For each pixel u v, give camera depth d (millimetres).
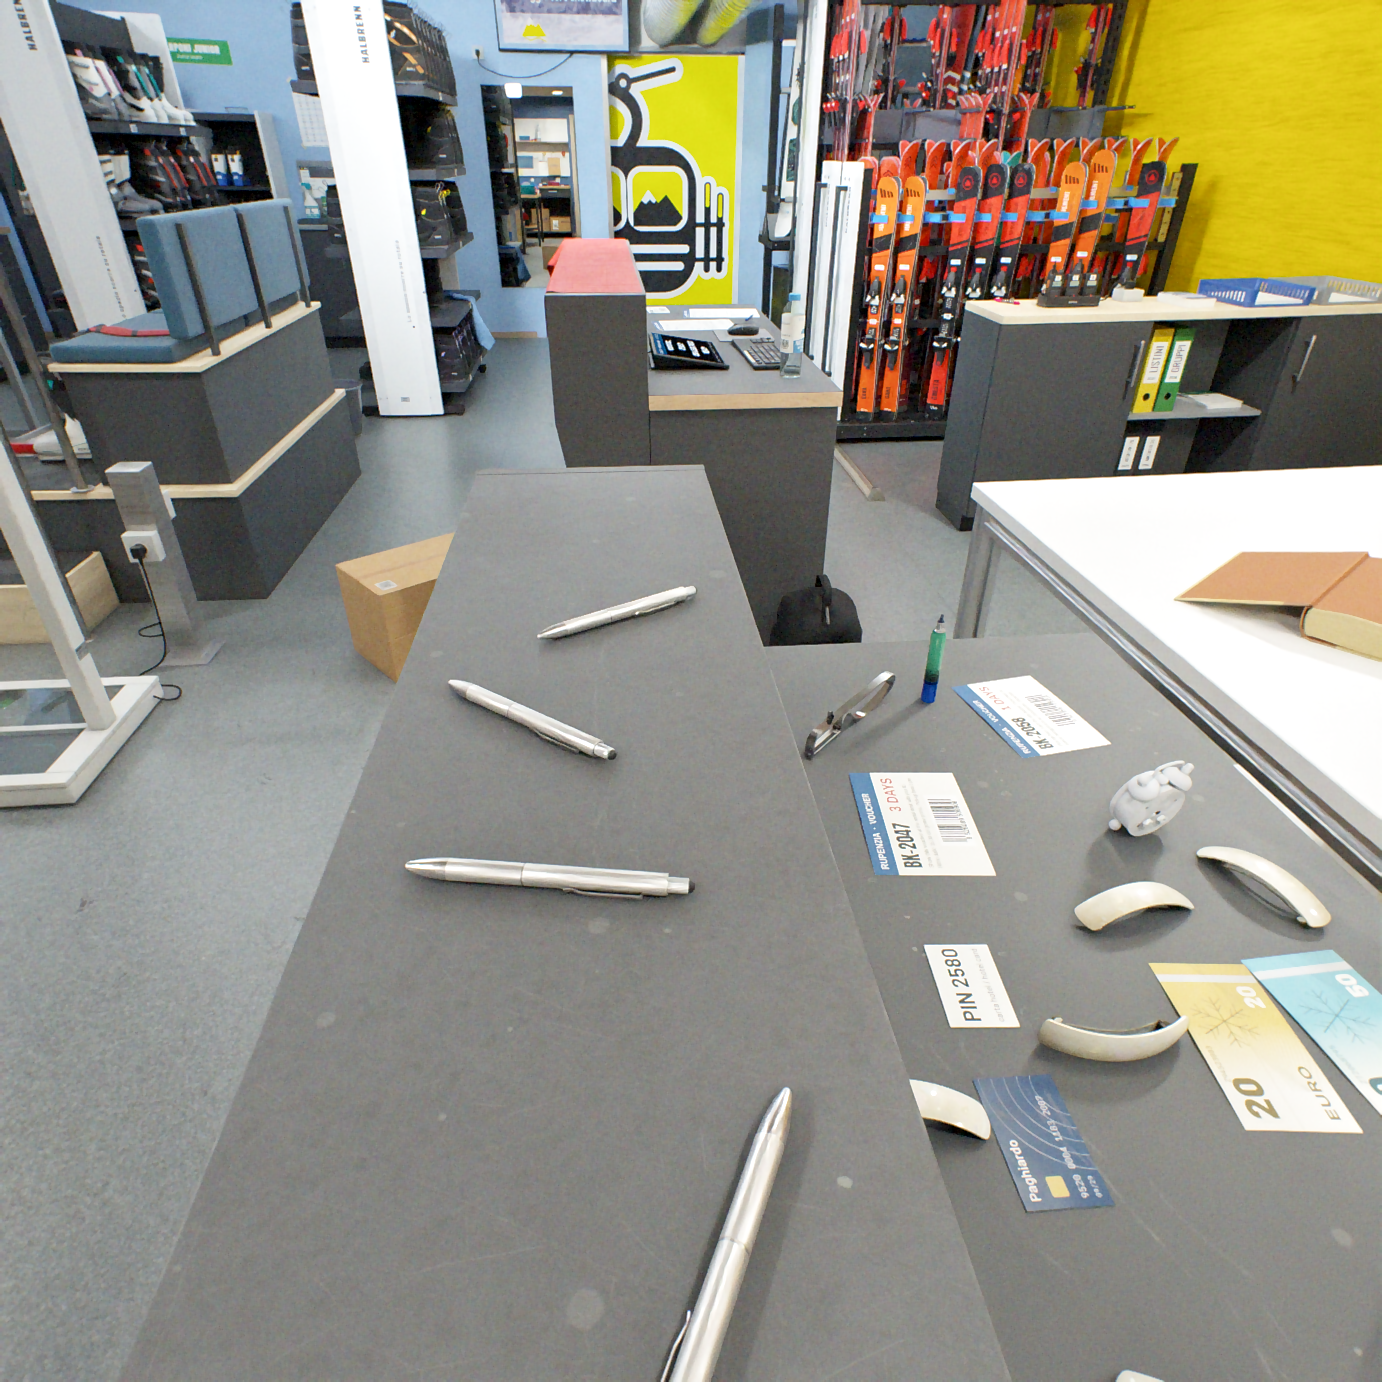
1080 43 6094
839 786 873
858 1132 312
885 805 845
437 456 4791
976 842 800
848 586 3358
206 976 1762
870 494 4201
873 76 6044
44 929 1871
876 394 5167
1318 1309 486
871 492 4199
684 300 8165
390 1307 266
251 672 2787
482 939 388
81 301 5015
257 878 1997
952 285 4682
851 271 4638
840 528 3883
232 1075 1575
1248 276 4588
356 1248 280
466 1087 327
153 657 2868
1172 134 5157
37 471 3155
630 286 2303
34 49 4451
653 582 714
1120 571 1244
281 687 2709
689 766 498
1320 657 1032
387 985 367
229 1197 294
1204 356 3891
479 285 7643
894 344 4831
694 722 537
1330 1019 641
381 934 390
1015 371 3457
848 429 4957
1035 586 3358
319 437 3909
